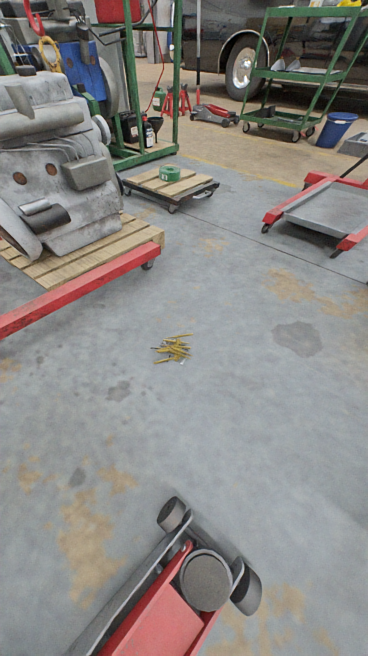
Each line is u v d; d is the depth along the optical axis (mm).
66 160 750
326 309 1006
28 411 761
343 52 2291
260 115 2235
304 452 685
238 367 848
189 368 847
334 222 1196
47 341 921
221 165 1931
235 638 484
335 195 1366
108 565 549
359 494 625
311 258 1210
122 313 1003
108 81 1451
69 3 1153
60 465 670
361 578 533
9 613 507
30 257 901
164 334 936
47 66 1190
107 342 916
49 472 661
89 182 803
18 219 740
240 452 686
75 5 1170
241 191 1656
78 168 742
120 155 1993
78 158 743
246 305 1024
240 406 765
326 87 2585
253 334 933
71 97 658
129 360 869
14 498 626
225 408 762
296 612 504
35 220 753
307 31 2325
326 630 489
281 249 1257
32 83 588
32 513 607
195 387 805
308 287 1086
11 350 899
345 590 522
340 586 526
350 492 627
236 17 2550
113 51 1700
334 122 1953
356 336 923
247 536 577
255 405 766
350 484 638
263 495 625
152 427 729
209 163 1958
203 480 646
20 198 747
